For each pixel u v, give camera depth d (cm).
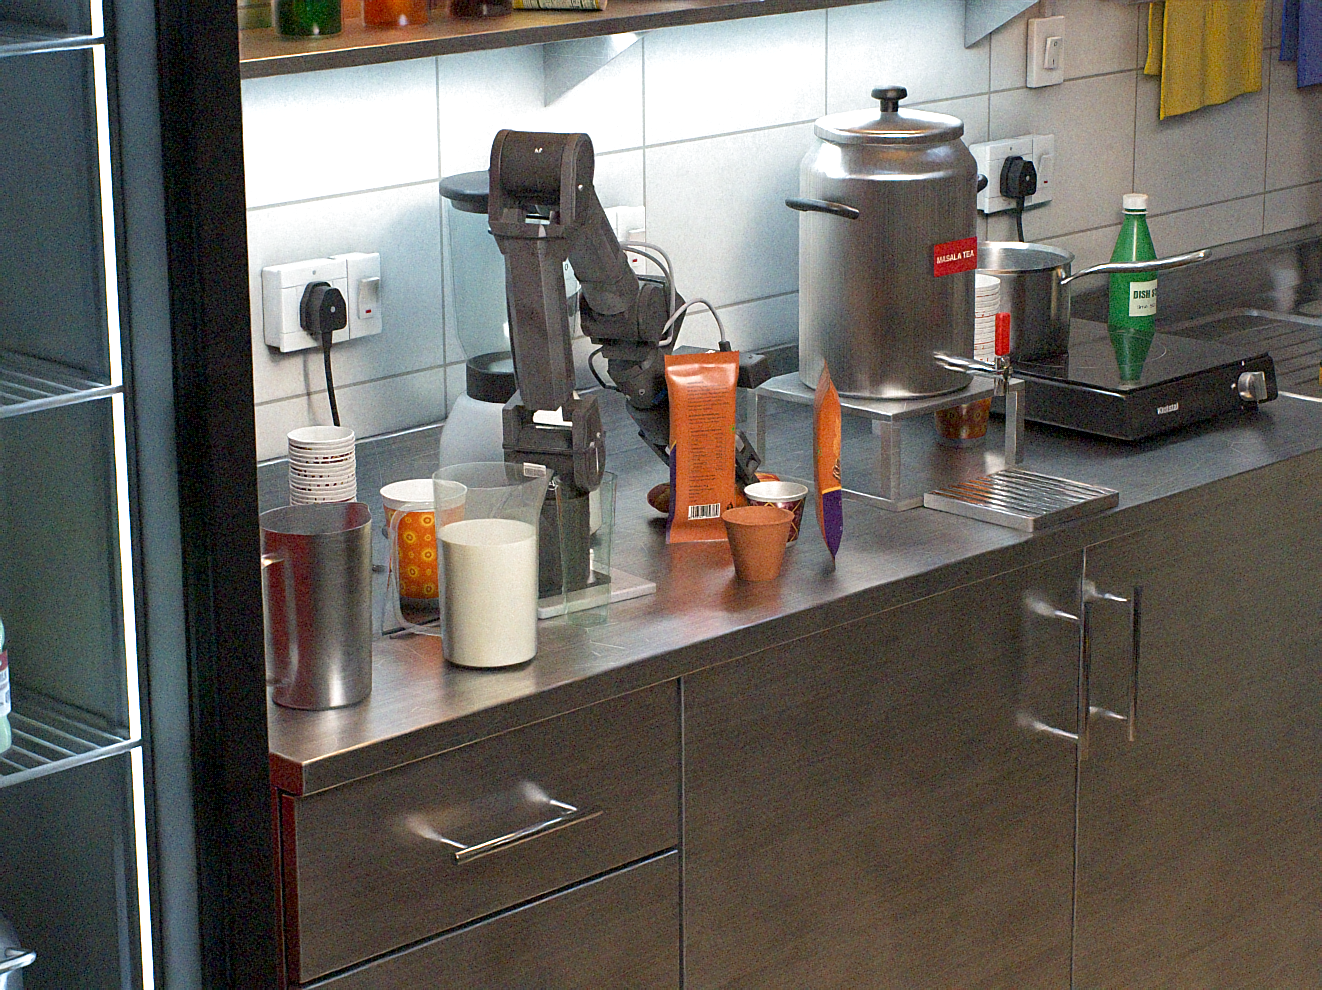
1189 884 358.8
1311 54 430.6
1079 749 332.6
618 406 357.8
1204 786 357.4
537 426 303.0
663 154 357.1
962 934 330.4
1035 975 340.9
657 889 295.8
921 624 316.4
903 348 335.6
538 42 314.9
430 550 299.3
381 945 272.2
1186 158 427.0
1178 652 349.0
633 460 355.9
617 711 287.7
